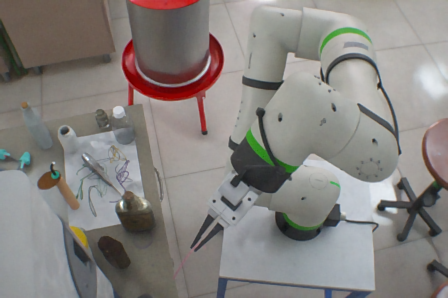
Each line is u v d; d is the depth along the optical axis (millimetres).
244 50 2619
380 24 2798
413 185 2184
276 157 669
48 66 2508
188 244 1987
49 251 491
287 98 645
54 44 2276
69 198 1088
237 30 2706
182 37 1815
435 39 2754
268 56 1026
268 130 665
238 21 2749
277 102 660
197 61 1938
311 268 1249
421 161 2261
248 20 2758
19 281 413
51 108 2352
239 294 1877
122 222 1070
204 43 1898
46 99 2383
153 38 1751
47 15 2103
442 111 2442
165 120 2336
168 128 2310
